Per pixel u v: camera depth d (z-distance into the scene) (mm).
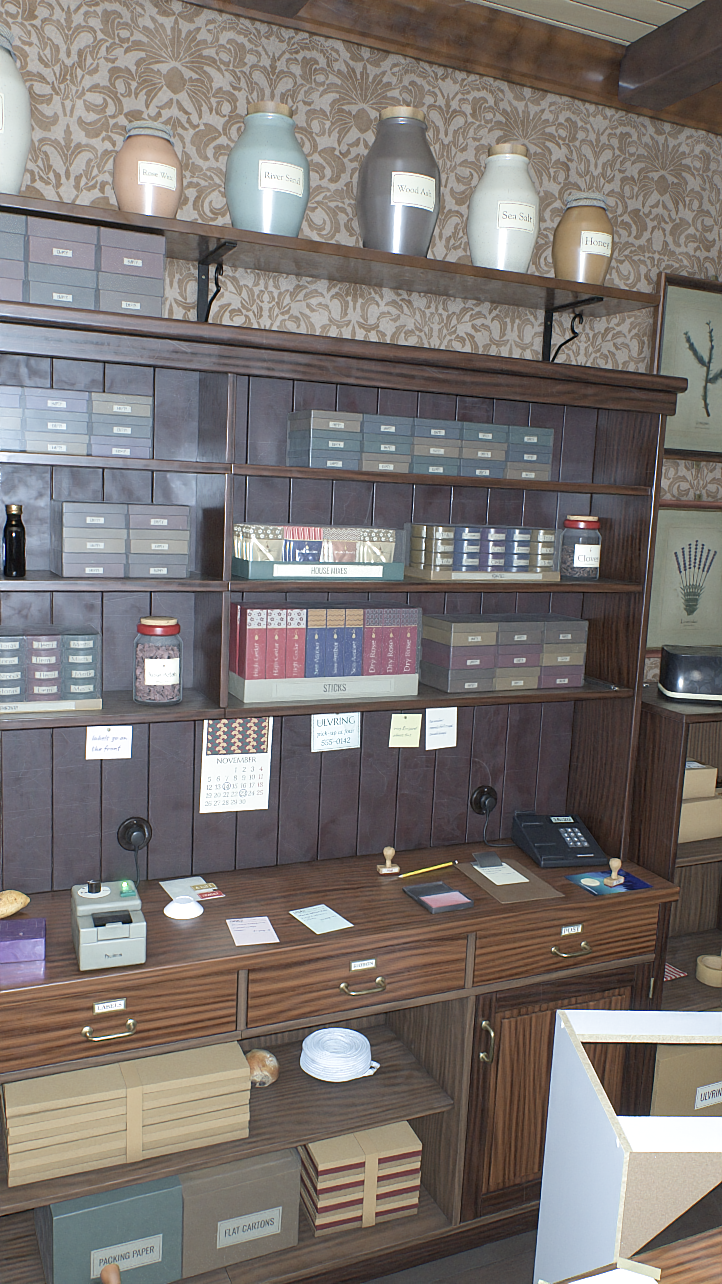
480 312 2485
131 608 2226
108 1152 2059
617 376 2318
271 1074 2367
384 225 2157
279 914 2189
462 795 2664
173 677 2105
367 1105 2311
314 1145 2342
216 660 2124
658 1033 1923
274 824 2453
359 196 2184
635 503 2520
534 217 2267
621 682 2585
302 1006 2096
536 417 2573
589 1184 1736
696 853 2578
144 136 1940
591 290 2320
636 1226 1584
